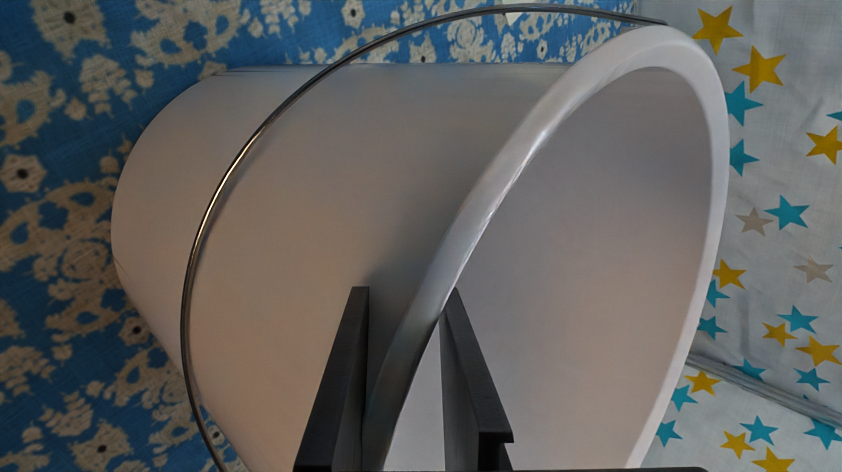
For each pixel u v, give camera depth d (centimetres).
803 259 75.8
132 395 35.3
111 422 34.8
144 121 31.2
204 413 39.9
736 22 65.0
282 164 20.1
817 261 74.5
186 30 31.5
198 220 22.4
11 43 25.6
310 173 18.7
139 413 36.1
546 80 17.0
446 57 48.2
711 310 92.5
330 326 15.1
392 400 11.8
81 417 33.2
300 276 16.6
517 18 54.1
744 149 73.1
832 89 61.8
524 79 17.7
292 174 19.3
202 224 20.8
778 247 77.5
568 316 36.2
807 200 70.9
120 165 30.9
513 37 54.5
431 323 11.9
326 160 18.6
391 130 17.9
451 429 10.8
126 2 28.7
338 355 9.6
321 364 15.0
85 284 31.3
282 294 17.0
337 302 15.2
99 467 35.0
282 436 16.5
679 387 98.0
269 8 34.8
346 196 16.8
